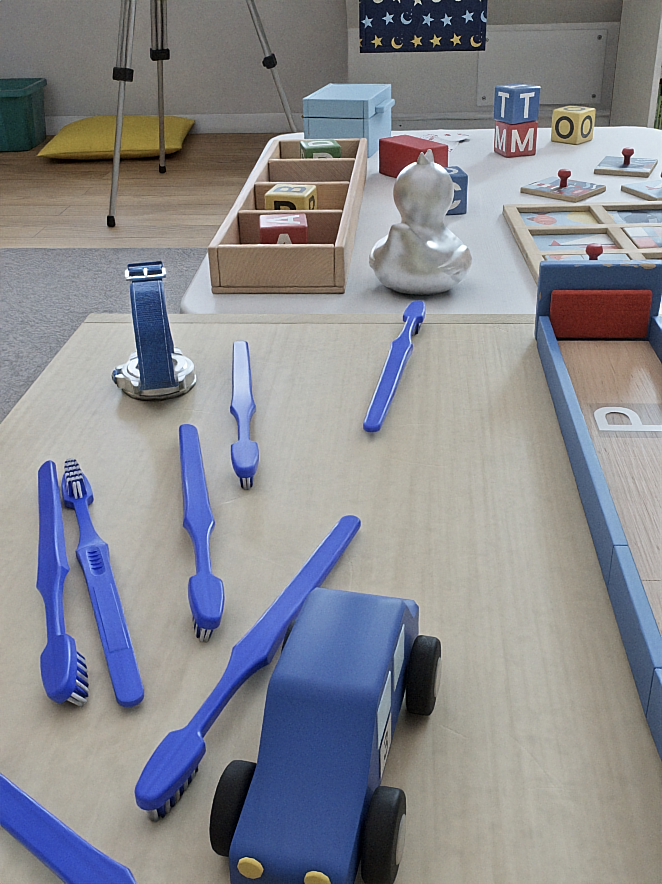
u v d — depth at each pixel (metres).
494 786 0.300
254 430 0.511
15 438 0.511
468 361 0.582
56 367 0.591
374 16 2.458
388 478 0.464
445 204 0.750
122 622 0.364
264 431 0.510
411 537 0.420
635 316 0.585
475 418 0.516
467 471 0.468
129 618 0.377
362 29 2.476
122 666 0.343
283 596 0.369
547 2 3.149
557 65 3.279
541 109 3.356
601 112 3.292
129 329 0.642
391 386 0.532
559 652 0.353
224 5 3.616
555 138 1.266
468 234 0.922
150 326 0.507
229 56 3.699
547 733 0.319
